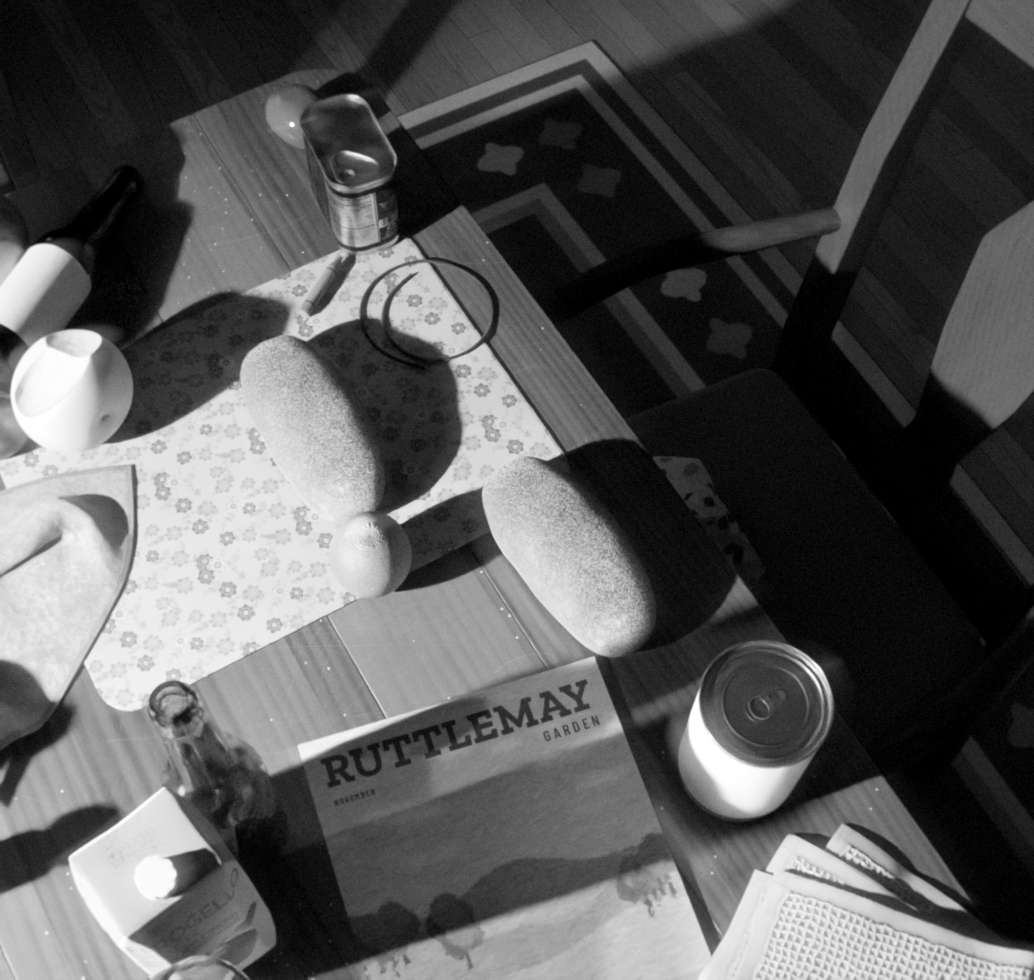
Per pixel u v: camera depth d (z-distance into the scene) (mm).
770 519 1333
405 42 2324
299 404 976
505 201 2138
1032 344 1134
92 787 886
